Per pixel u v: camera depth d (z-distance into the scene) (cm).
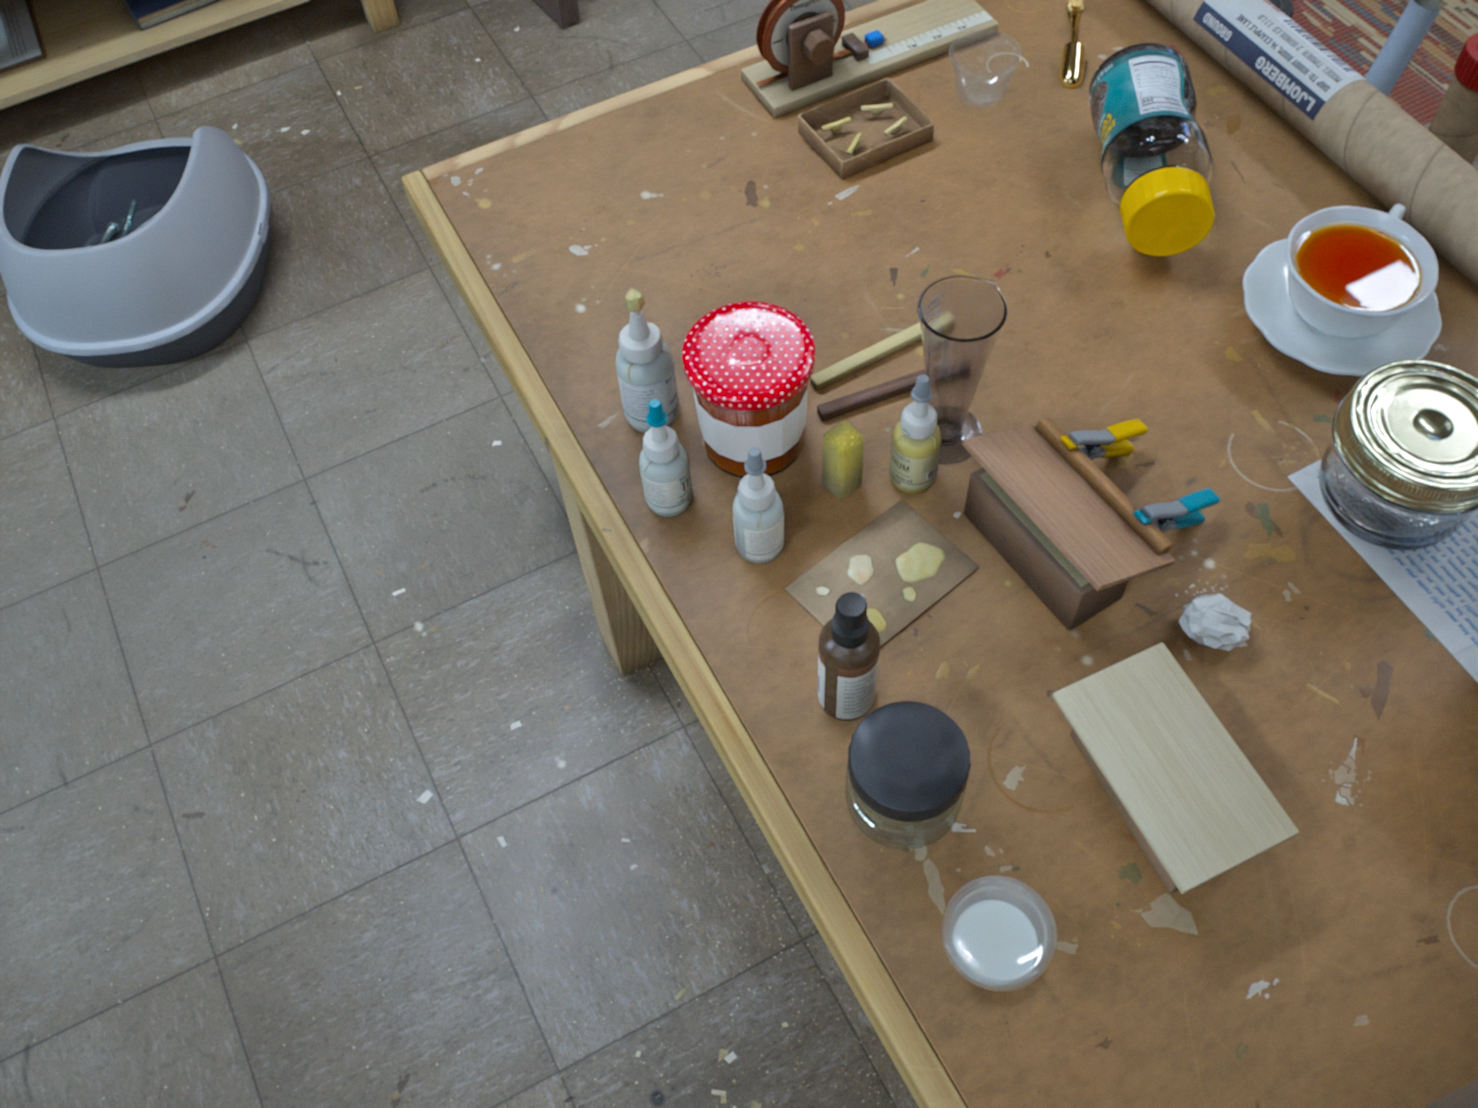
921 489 88.1
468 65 235.1
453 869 154.7
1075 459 83.6
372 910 152.4
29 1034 146.0
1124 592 83.9
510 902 152.3
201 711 167.2
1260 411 91.2
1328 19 232.5
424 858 155.6
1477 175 94.9
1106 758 72.5
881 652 82.3
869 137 107.7
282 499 184.8
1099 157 105.7
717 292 99.3
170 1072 143.3
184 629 173.9
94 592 177.6
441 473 186.1
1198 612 80.4
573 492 92.4
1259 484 88.0
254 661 170.9
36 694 169.5
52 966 150.1
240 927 151.9
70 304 183.0
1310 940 71.6
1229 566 84.6
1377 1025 69.0
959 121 108.6
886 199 104.0
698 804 157.9
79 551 181.4
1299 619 82.3
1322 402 91.5
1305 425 90.4
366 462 187.7
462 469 186.3
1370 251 92.1
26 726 167.0
